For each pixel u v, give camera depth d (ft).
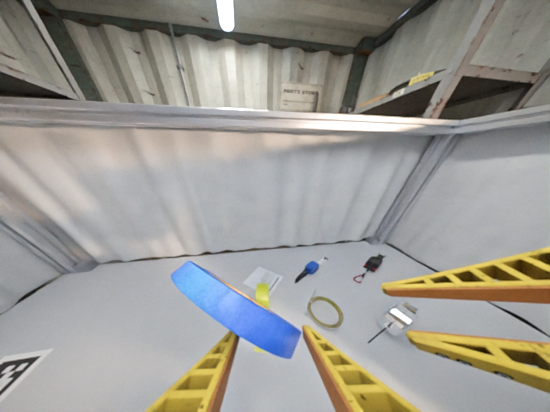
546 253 0.225
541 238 1.040
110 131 1.082
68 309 1.203
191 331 1.048
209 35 3.356
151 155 1.183
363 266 1.650
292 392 0.772
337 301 1.273
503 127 1.058
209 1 2.739
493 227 1.237
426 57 2.741
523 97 1.791
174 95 3.851
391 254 1.917
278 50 3.741
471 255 1.373
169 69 3.583
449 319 1.129
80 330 1.054
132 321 1.113
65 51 3.110
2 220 1.161
